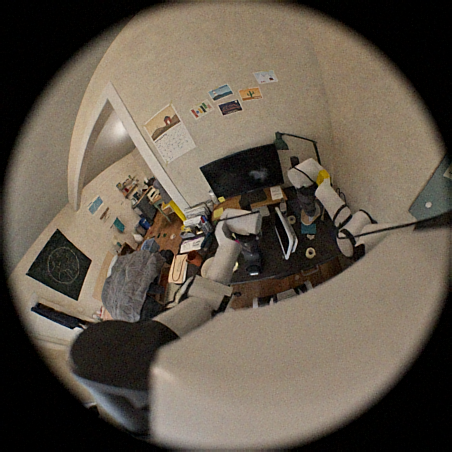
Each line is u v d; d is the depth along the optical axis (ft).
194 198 3.582
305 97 1.140
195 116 1.815
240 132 2.172
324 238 1.793
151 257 5.074
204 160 2.717
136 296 3.412
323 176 0.870
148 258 5.054
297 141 2.136
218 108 1.702
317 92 0.908
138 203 9.807
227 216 1.279
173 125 1.904
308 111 1.413
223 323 0.179
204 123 1.982
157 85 0.934
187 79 1.003
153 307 3.719
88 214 4.750
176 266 2.755
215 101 1.556
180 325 0.433
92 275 4.069
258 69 0.830
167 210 11.696
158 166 2.668
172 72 0.764
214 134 2.213
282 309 0.167
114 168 7.582
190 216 3.632
